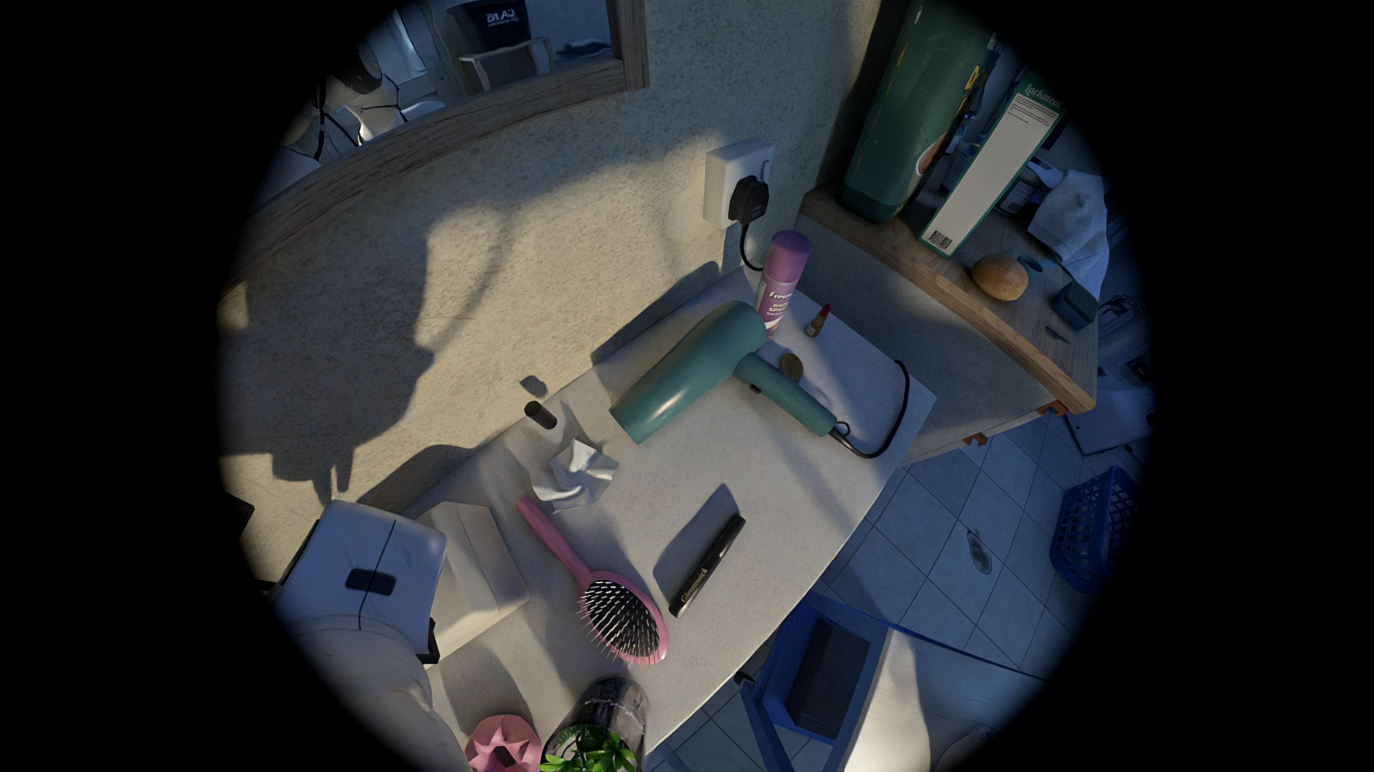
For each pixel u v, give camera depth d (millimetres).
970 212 341
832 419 337
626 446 357
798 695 585
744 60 224
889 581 925
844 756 297
